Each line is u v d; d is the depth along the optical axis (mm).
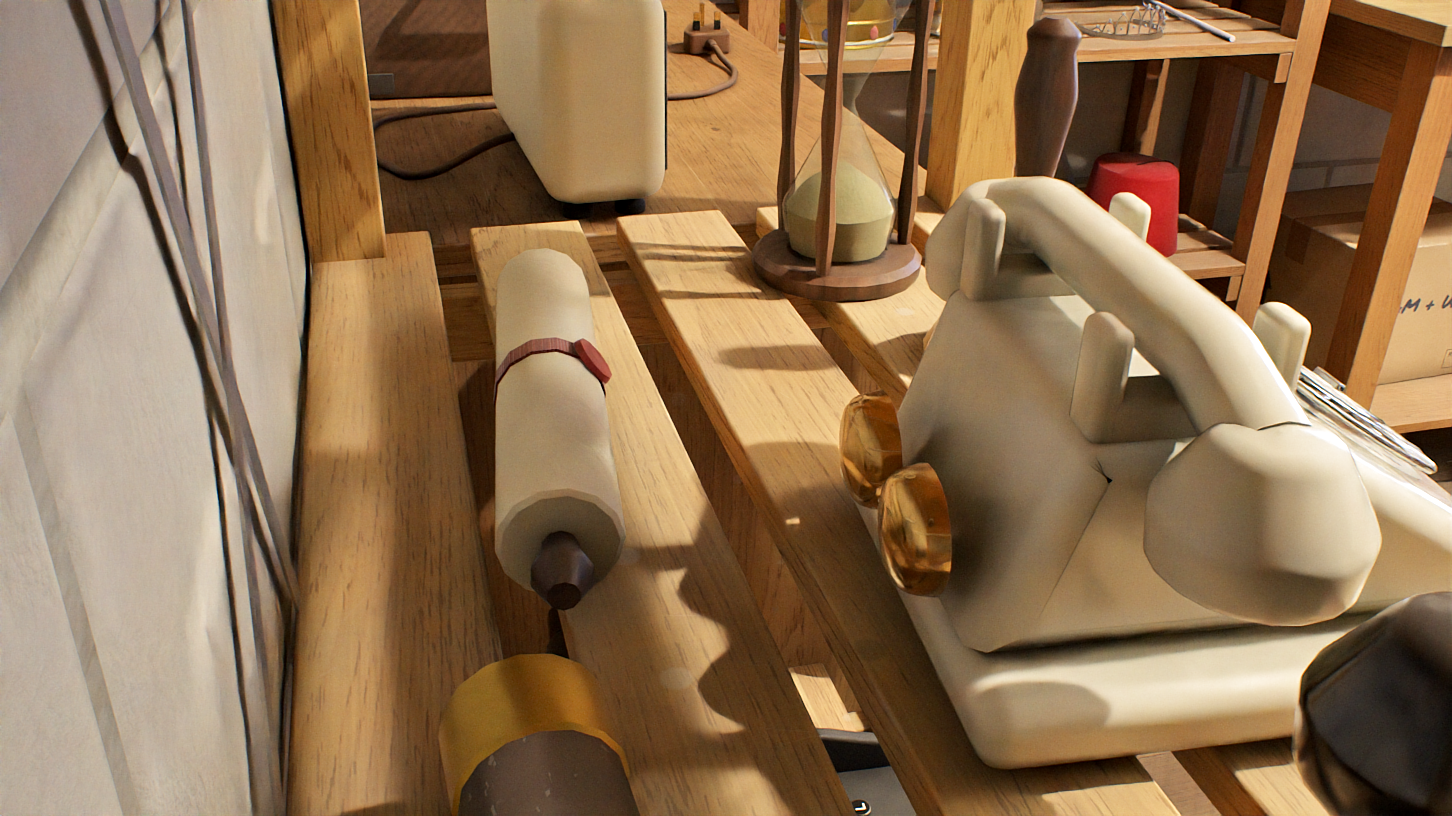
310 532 505
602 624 457
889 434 440
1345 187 2388
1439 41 1749
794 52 722
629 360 646
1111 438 370
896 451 439
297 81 703
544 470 465
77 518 204
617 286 785
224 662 325
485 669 364
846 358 966
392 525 511
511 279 634
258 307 488
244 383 423
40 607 183
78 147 236
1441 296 2190
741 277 745
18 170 195
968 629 404
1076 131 2372
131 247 268
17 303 191
